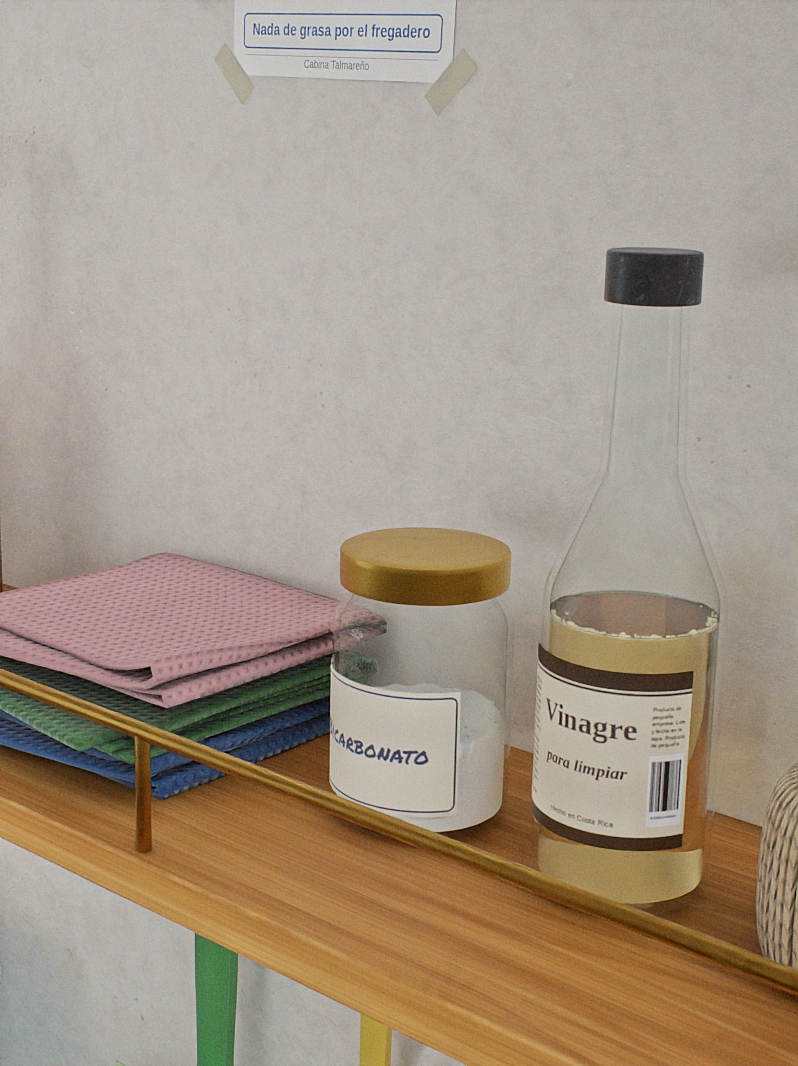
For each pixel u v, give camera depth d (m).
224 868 0.617
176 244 0.843
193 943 0.935
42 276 0.922
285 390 0.808
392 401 0.762
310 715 0.748
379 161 0.743
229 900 0.592
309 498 0.810
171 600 0.786
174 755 0.684
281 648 0.724
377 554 0.633
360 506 0.788
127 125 0.853
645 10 0.639
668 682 0.556
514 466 0.721
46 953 1.039
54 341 0.925
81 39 0.865
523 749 0.746
